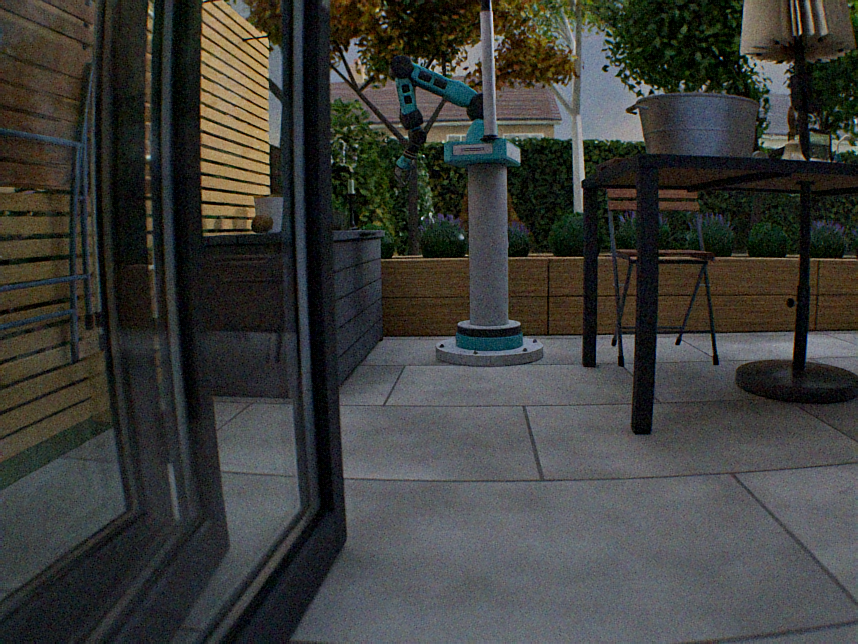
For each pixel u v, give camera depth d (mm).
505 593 890
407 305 3230
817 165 1443
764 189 2274
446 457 1492
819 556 885
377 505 1225
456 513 1181
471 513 1179
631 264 2420
